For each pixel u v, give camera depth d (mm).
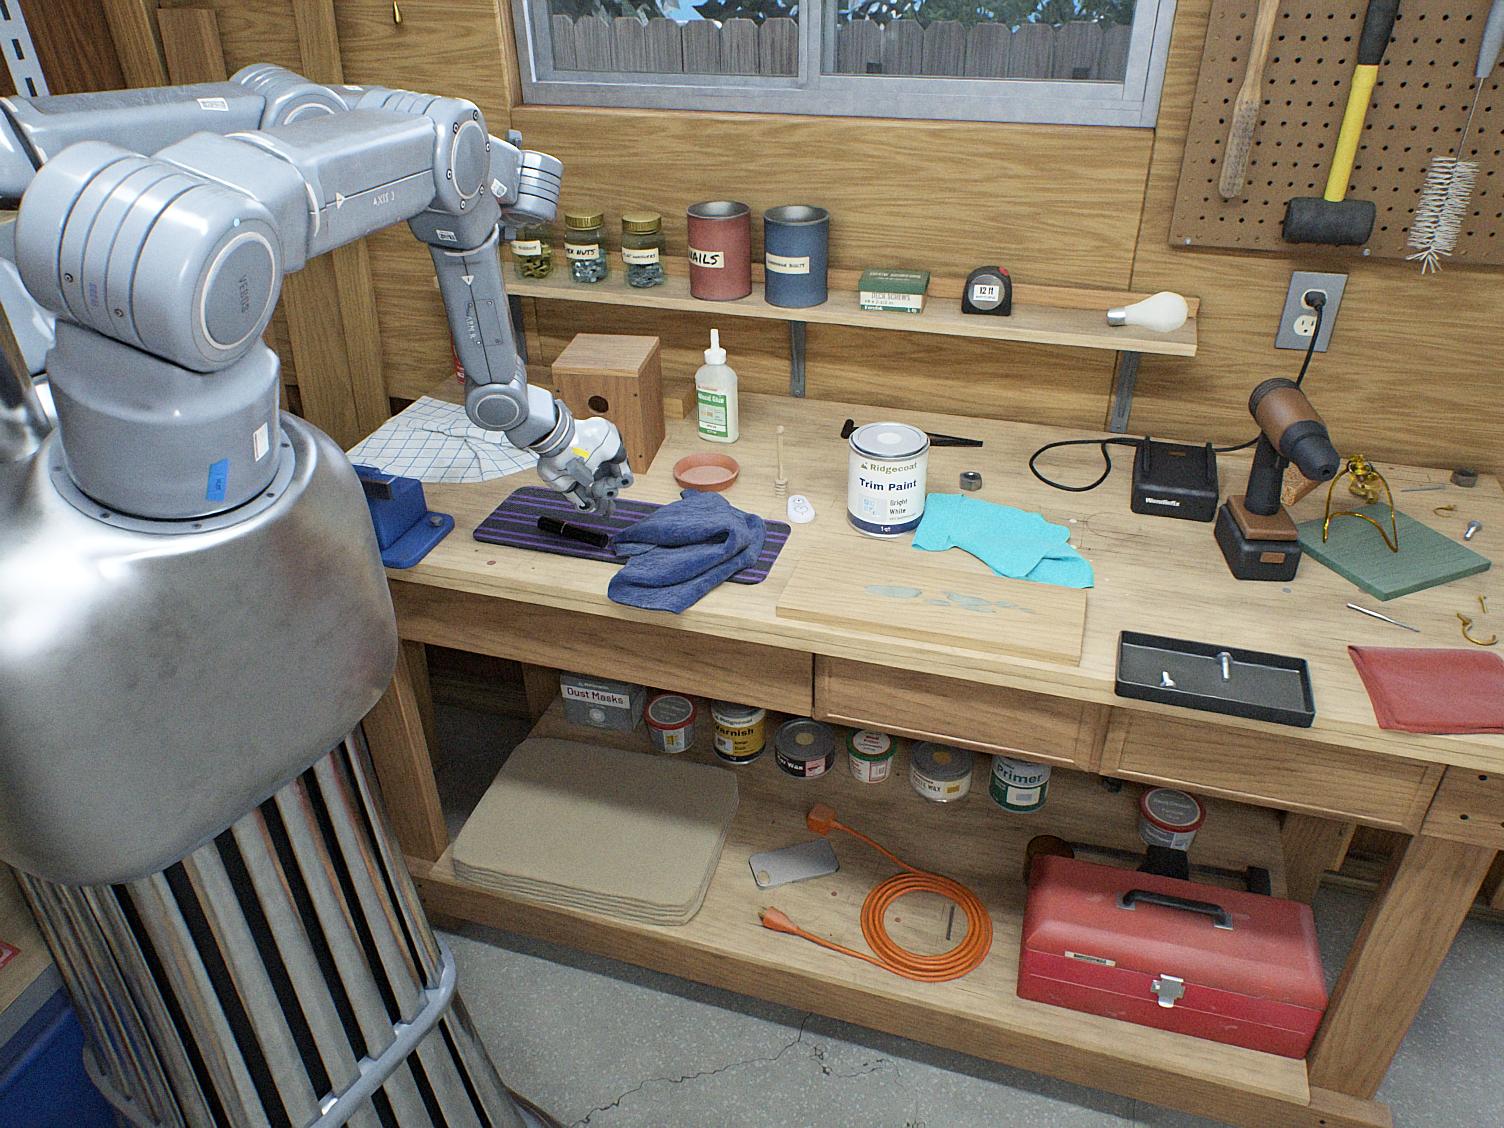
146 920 880
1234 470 1639
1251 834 1960
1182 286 1610
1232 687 1213
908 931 1801
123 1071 1062
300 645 854
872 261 1735
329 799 988
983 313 1646
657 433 1725
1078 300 1655
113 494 726
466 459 1727
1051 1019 1660
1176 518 1526
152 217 629
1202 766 1282
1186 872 1860
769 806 2046
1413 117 1394
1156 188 1552
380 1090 1168
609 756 2080
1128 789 2060
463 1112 1282
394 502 1477
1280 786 1263
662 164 1758
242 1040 1009
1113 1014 1650
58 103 902
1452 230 1394
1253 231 1521
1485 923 2028
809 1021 1891
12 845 764
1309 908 1652
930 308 1679
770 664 1431
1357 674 1232
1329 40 1379
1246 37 1405
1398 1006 1454
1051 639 1270
